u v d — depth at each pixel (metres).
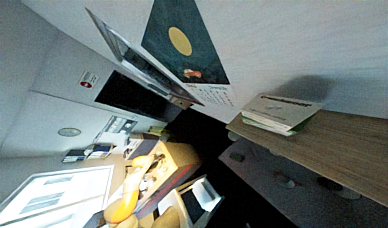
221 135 1.735
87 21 0.430
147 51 0.406
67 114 1.648
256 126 0.284
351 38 0.100
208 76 0.341
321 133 0.201
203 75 0.354
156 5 0.177
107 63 1.523
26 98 1.311
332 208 0.377
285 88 0.213
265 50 0.156
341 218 0.357
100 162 2.307
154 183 1.077
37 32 0.956
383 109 0.151
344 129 0.184
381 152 0.152
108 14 0.290
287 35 0.124
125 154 2.760
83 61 1.378
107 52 0.947
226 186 1.322
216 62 0.245
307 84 0.176
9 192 1.274
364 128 0.171
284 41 0.132
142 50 0.428
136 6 0.205
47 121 1.568
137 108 4.772
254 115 0.198
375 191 0.142
